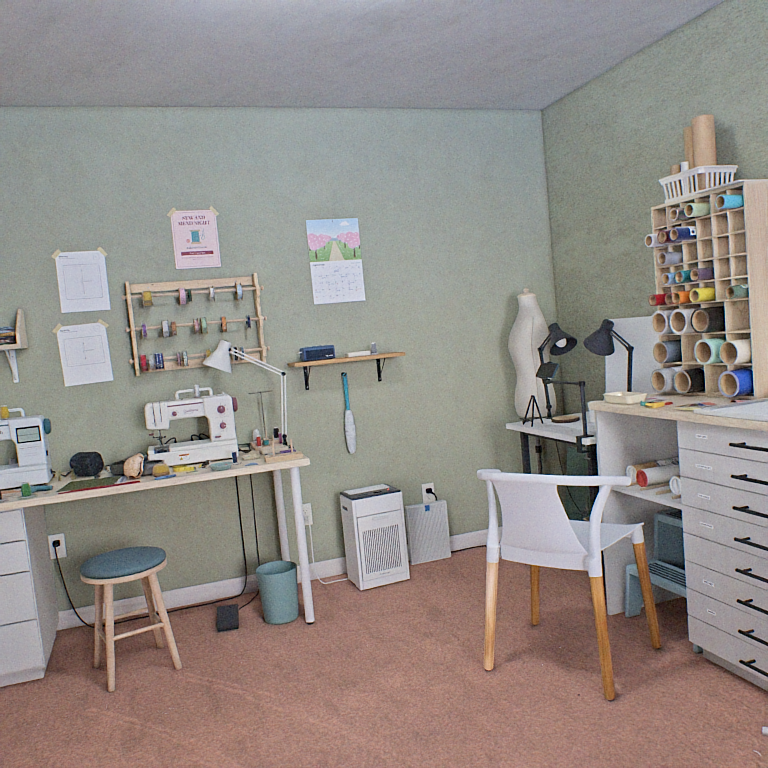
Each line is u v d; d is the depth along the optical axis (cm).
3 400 326.2
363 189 376.1
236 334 358.6
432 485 396.2
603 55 327.8
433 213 389.3
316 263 369.5
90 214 334.2
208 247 352.1
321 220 369.3
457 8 265.0
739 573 226.4
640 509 299.3
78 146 331.1
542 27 289.6
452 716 231.6
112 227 337.6
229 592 362.1
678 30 302.3
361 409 381.5
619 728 215.8
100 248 336.3
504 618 304.4
